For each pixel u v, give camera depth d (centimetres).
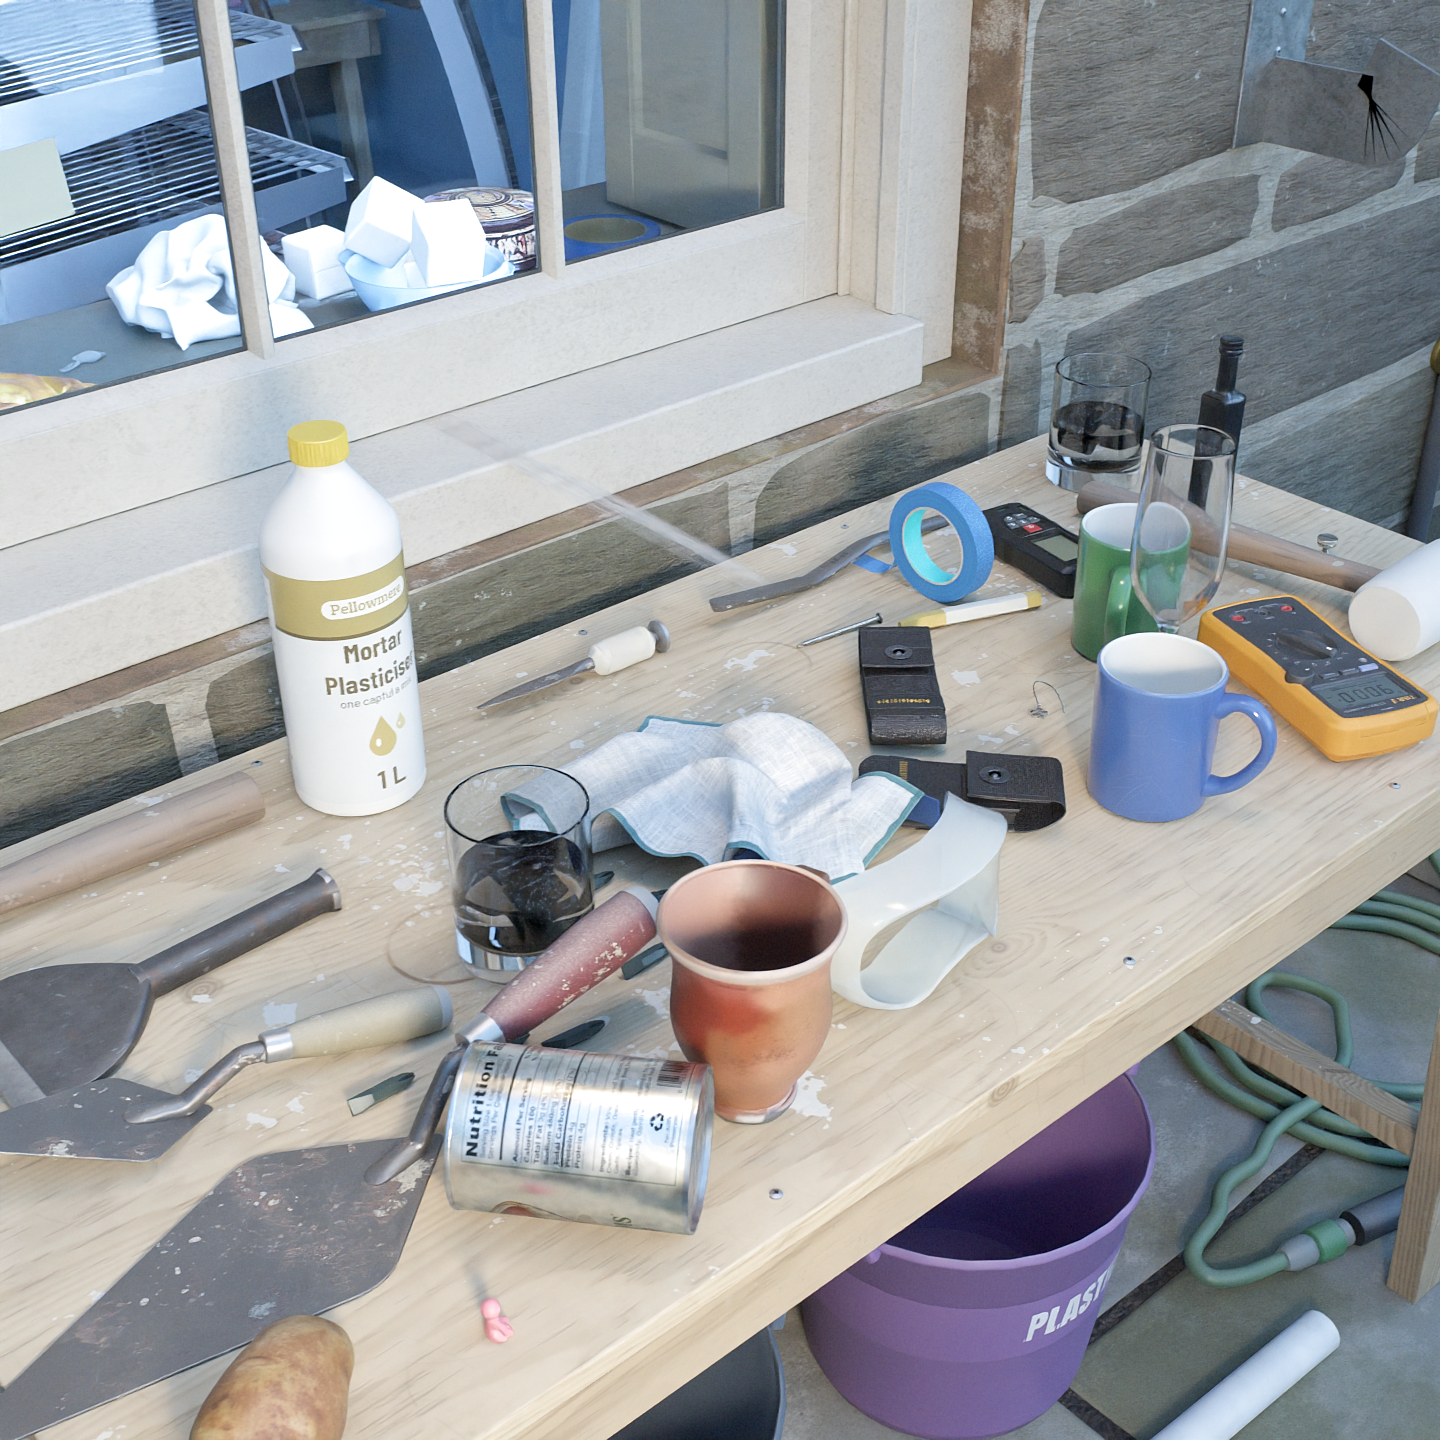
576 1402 84.8
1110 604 127.5
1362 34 187.3
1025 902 110.6
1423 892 233.3
